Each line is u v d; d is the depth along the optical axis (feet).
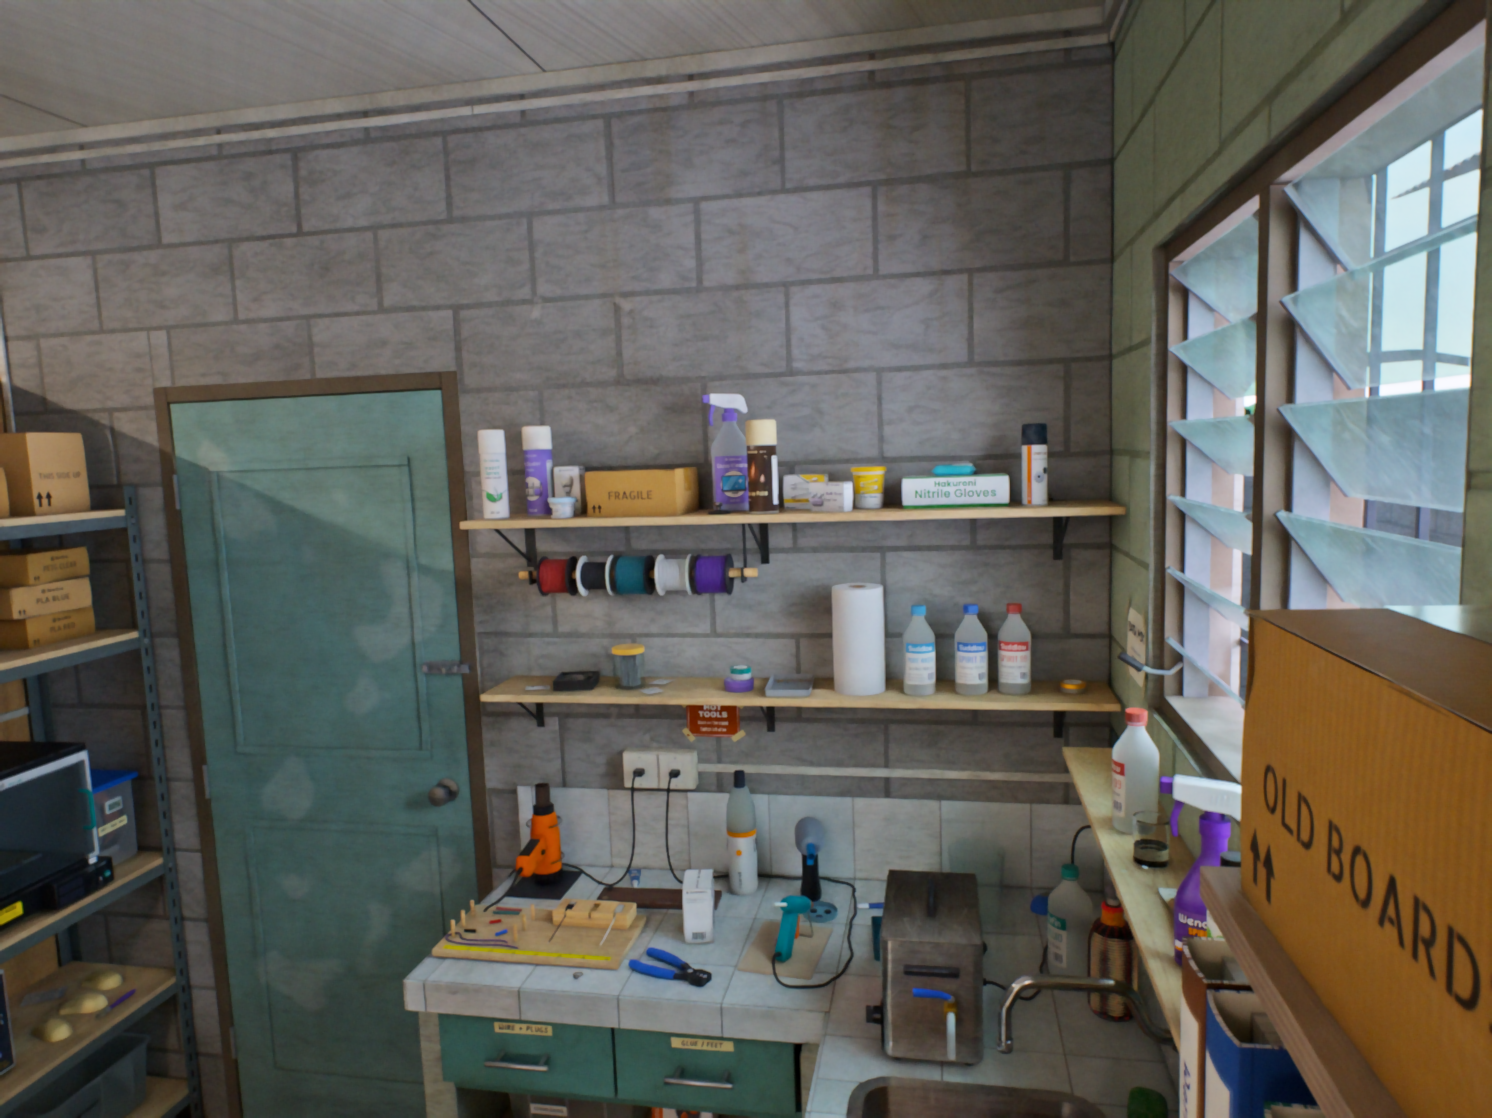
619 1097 6.205
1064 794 7.229
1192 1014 1.697
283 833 8.581
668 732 7.773
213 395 8.188
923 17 6.579
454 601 7.996
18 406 8.597
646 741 7.818
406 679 8.166
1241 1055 1.470
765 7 6.343
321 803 8.470
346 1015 8.679
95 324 8.349
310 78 7.228
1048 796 7.251
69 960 9.127
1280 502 3.848
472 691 8.046
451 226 7.626
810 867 7.185
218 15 6.164
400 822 8.340
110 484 8.512
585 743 7.921
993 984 5.815
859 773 7.474
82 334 8.388
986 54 6.698
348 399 7.966
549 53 6.947
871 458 7.212
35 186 8.304
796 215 7.103
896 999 5.255
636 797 7.843
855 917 6.962
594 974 6.333
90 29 6.293
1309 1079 1.259
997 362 6.959
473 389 7.755
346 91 7.507
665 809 7.806
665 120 7.205
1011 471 7.026
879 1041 5.511
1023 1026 5.600
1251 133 3.730
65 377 8.466
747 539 7.462
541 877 7.619
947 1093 5.062
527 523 6.984
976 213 6.863
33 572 7.792
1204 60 4.365
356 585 8.153
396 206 7.694
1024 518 7.046
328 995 8.691
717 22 6.540
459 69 7.162
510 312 7.615
